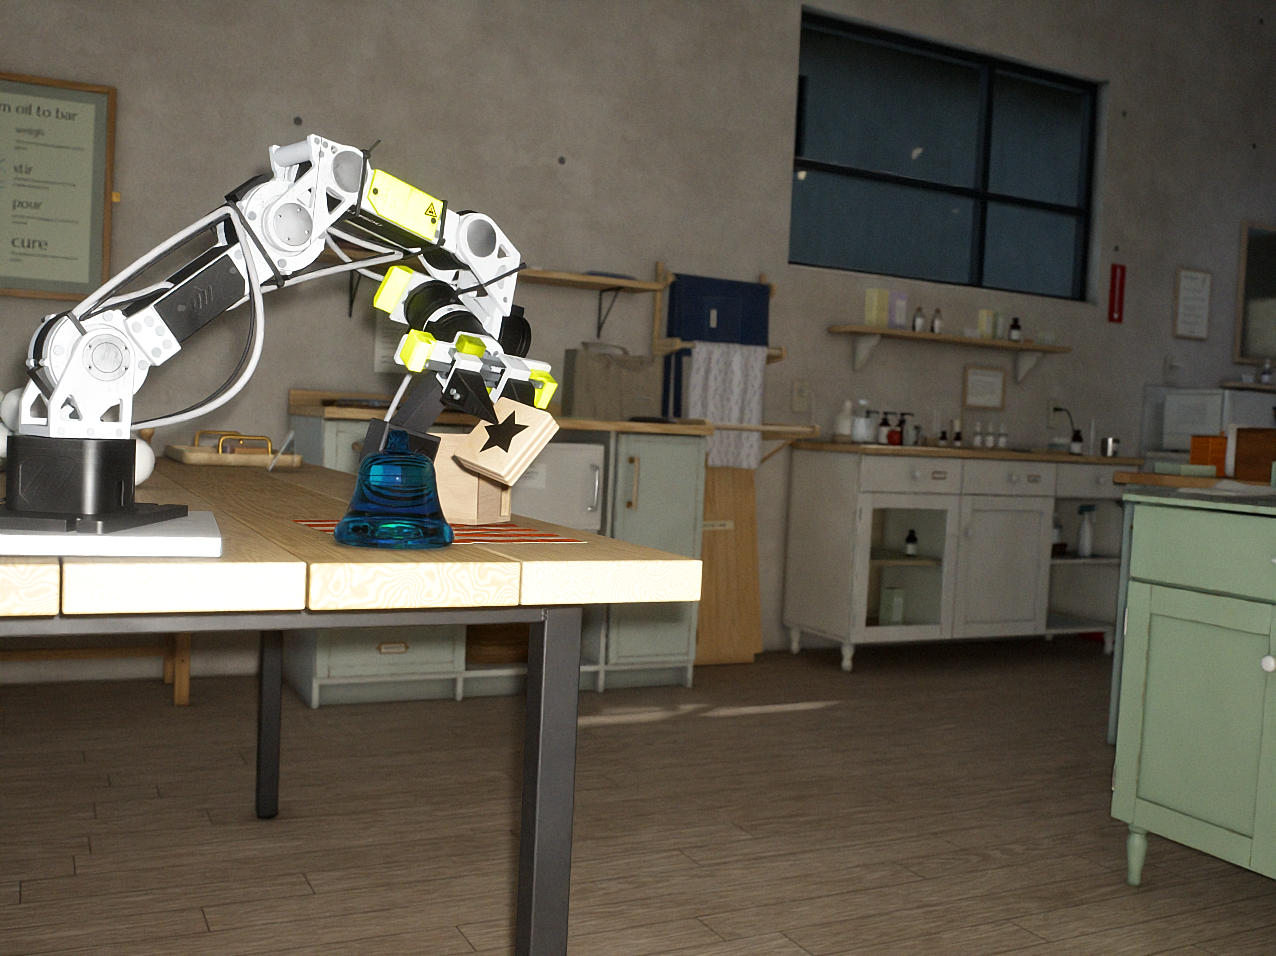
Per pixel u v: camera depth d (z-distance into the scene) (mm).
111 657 3451
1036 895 2291
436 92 3980
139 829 2400
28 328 3486
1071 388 5344
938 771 3127
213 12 3652
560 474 3744
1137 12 5381
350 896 2129
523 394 1122
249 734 3146
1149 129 5460
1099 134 5381
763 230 4577
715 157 4464
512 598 979
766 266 4594
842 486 4396
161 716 3275
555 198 4193
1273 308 5897
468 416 3550
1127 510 3459
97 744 2974
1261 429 3134
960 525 4533
